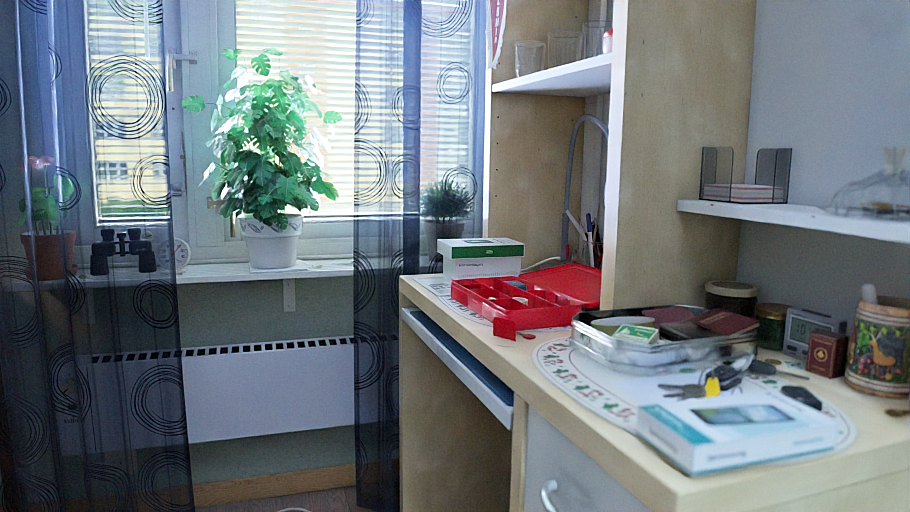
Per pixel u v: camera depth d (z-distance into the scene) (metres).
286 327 1.797
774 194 0.959
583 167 1.568
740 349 0.860
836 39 0.865
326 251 1.811
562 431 0.727
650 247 1.011
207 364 1.643
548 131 1.530
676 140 0.995
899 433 0.638
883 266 0.814
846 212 0.816
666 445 0.577
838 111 0.870
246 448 1.814
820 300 0.914
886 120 0.800
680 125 0.993
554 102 1.523
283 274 1.594
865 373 0.751
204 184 1.672
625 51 0.939
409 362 1.506
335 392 1.773
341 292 1.835
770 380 0.796
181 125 1.653
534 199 1.547
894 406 0.711
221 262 1.710
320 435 1.883
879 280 0.820
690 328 0.902
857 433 0.640
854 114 0.846
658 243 1.015
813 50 0.904
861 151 0.838
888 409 0.693
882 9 0.794
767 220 0.833
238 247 1.727
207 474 1.788
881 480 0.621
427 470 1.570
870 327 0.743
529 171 1.530
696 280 1.053
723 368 0.789
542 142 1.529
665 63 0.966
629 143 0.967
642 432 0.616
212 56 1.627
